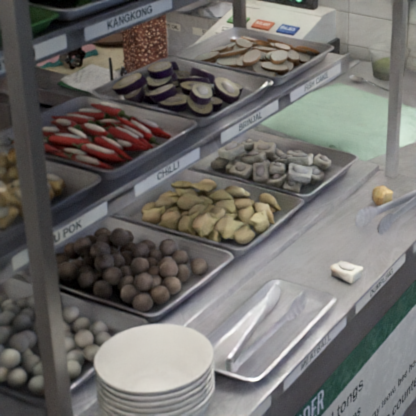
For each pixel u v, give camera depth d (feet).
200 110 6.319
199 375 4.763
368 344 6.624
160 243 6.348
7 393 5.120
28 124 4.053
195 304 6.011
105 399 4.756
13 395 5.104
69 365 5.252
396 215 7.185
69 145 5.710
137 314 5.753
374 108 9.136
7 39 3.917
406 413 7.705
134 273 6.123
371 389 6.865
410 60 10.122
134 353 5.073
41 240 4.275
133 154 5.827
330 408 6.259
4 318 5.521
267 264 6.575
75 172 5.402
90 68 9.432
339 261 6.654
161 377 5.061
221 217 6.746
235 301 6.154
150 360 5.103
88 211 5.196
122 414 4.709
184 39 10.359
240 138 8.100
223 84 6.593
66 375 4.632
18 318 5.493
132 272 6.114
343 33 10.324
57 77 9.427
